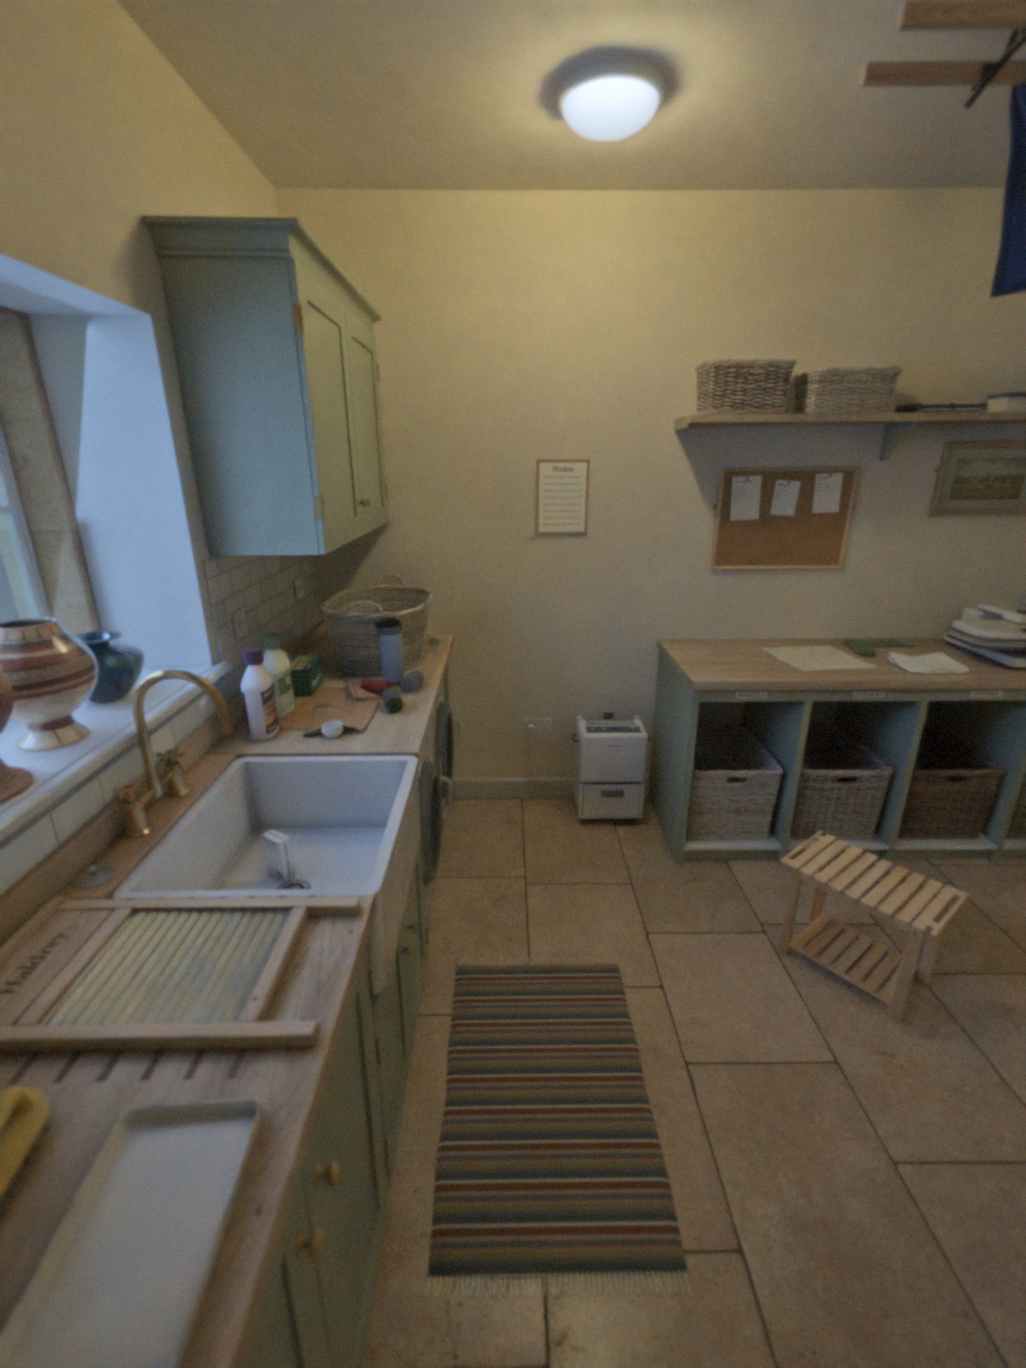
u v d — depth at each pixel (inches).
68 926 43.82
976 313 104.21
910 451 111.12
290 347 67.25
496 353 105.03
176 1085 33.70
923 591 119.48
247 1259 26.48
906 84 46.31
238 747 73.07
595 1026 78.94
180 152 69.40
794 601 119.76
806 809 109.43
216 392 68.60
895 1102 70.35
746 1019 80.44
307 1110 32.38
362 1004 46.60
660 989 84.90
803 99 74.04
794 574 118.04
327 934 44.22
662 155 86.93
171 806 60.64
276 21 61.02
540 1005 81.96
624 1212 59.73
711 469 111.60
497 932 95.05
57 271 50.19
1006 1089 71.96
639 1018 80.51
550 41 63.64
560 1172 62.99
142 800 56.44
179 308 65.95
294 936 42.84
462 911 99.47
